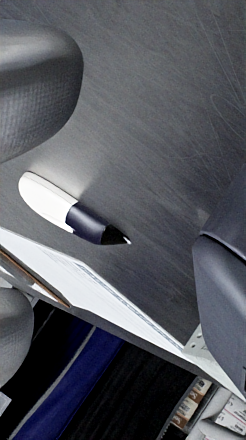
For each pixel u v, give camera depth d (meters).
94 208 0.721
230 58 0.350
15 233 1.101
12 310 0.211
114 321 1.241
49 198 0.735
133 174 0.570
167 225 0.628
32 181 0.740
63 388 2.574
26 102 0.175
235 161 0.442
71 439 2.600
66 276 1.143
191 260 0.674
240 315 0.287
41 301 3.260
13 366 0.214
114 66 0.431
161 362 2.651
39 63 0.175
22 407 3.005
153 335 1.129
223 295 0.289
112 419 2.620
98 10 0.387
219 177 0.477
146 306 0.981
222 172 0.467
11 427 2.978
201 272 0.298
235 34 0.331
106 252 0.852
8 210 0.987
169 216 0.605
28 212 0.921
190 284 0.749
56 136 0.603
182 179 0.518
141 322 1.095
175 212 0.587
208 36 0.346
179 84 0.402
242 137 0.411
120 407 2.627
